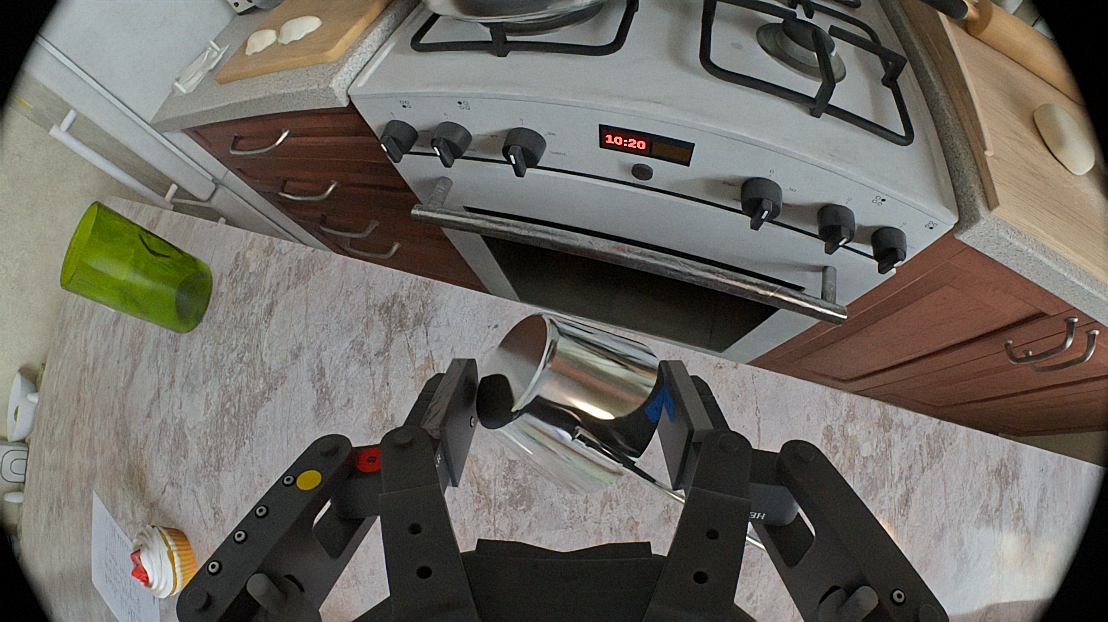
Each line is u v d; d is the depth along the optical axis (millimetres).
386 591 193
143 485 238
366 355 239
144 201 936
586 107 280
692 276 367
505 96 291
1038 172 166
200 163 602
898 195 219
